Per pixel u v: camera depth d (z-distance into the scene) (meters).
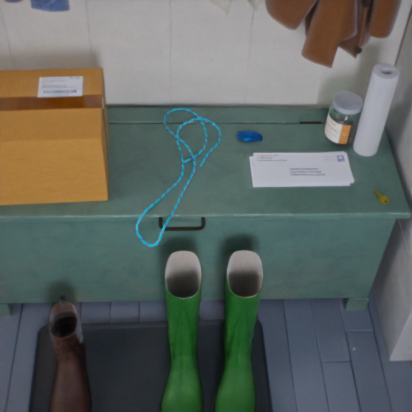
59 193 1.618
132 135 1.807
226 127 1.843
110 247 1.749
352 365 1.896
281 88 1.894
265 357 1.877
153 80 1.854
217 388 1.809
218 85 1.877
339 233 1.750
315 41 1.582
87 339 1.909
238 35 1.761
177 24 1.728
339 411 1.805
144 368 1.858
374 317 2.000
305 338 1.945
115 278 1.848
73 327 1.865
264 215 1.648
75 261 1.785
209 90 1.888
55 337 1.703
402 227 1.787
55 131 1.514
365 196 1.698
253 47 1.790
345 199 1.689
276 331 1.956
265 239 1.754
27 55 1.776
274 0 1.585
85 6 1.679
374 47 1.808
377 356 1.917
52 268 1.802
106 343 1.903
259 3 1.695
